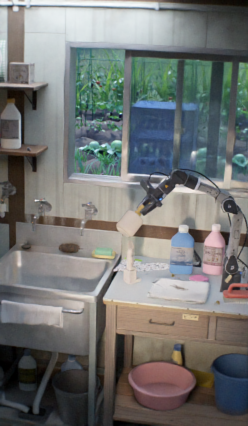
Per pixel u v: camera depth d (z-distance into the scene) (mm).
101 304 3036
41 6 3054
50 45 3100
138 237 3290
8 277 3253
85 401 3146
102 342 3502
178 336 2819
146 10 2965
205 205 3175
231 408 3009
